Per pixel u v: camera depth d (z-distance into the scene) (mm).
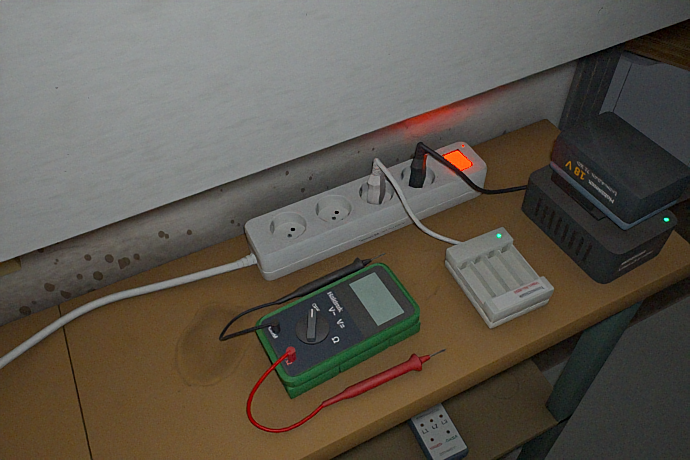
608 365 1533
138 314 631
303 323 572
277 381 577
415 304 587
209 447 537
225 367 588
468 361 585
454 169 654
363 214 653
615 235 616
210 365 590
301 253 642
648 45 1652
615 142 601
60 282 627
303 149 392
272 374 582
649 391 1486
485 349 593
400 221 686
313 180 696
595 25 441
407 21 359
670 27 1706
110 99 306
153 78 309
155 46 298
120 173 340
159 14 288
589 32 444
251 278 657
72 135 310
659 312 1631
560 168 638
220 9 300
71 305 640
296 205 665
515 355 601
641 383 1500
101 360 597
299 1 317
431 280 649
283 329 573
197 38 305
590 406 1464
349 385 572
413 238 688
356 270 650
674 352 1552
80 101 300
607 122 621
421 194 671
